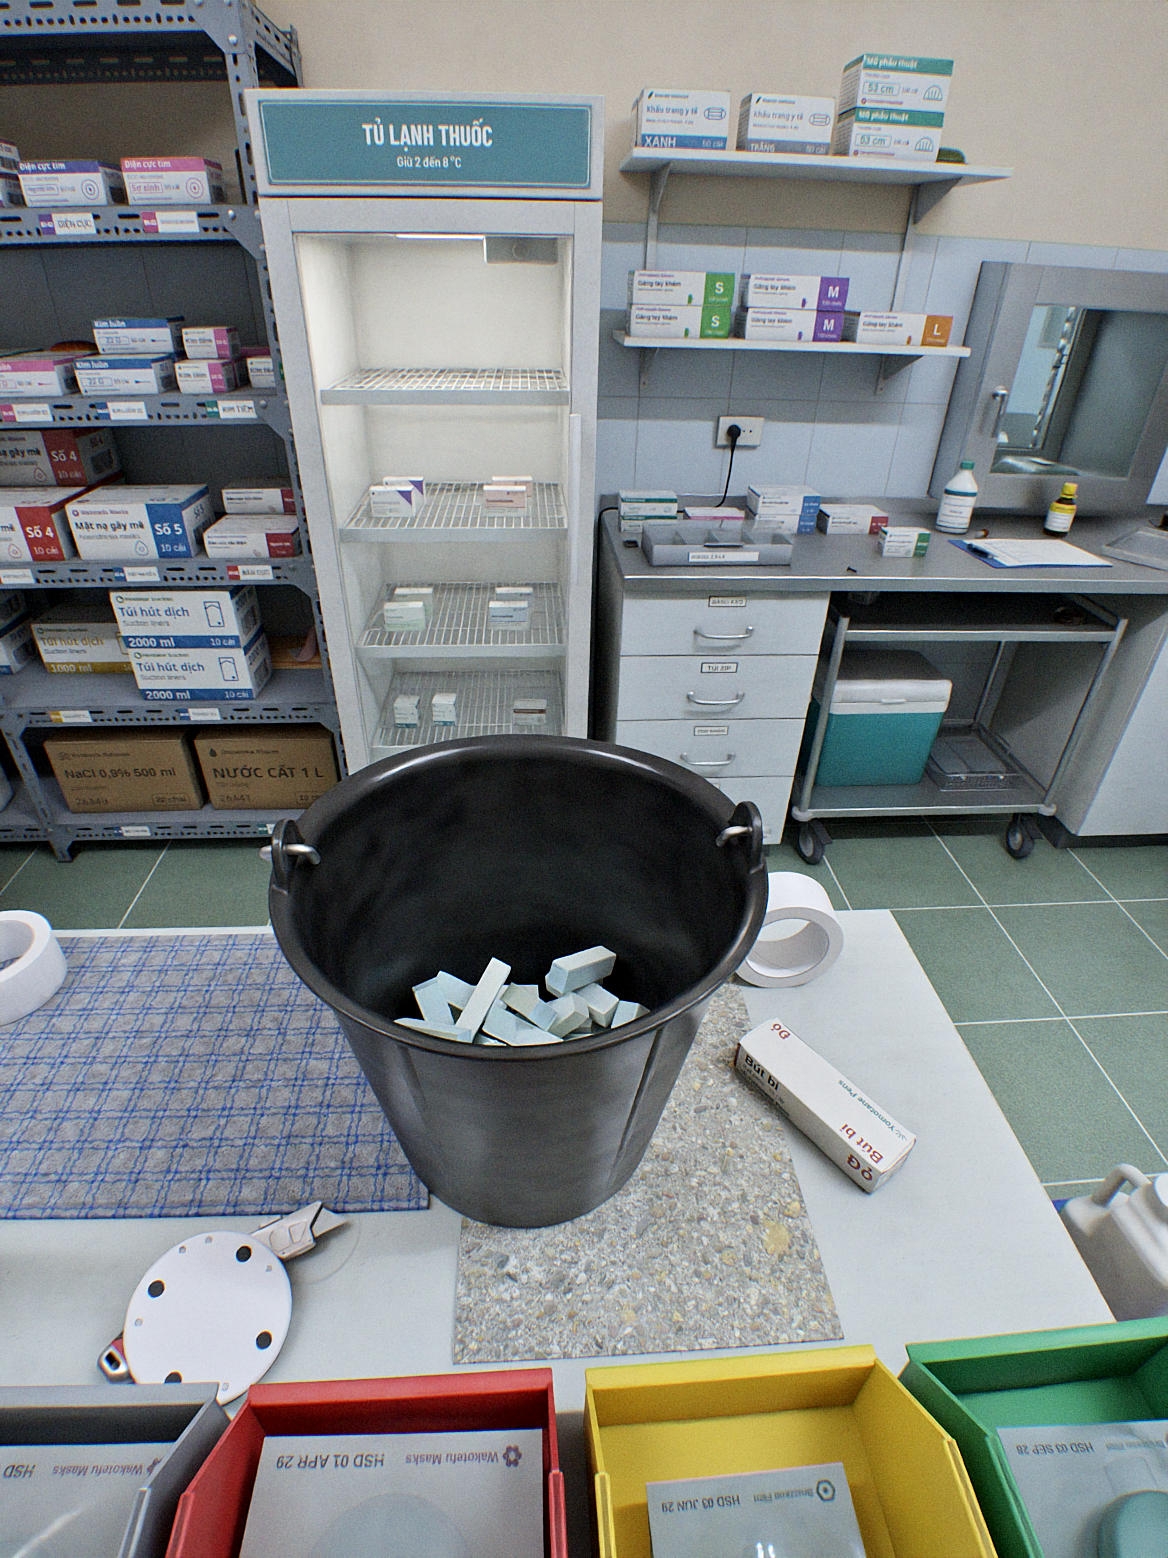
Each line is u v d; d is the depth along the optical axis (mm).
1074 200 1889
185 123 1713
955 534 2116
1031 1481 390
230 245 1830
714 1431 454
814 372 2086
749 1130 624
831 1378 439
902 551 1920
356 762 1941
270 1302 494
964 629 1959
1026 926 2116
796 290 1748
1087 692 2086
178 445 2094
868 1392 442
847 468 2232
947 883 2264
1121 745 2131
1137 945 2057
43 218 1427
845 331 1866
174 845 2348
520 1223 547
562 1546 323
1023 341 1933
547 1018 596
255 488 1915
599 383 2074
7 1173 576
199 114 1706
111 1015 705
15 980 681
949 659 2595
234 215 1443
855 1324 507
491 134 1275
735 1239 551
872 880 2270
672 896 599
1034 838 2260
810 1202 577
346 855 550
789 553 1830
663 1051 443
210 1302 483
